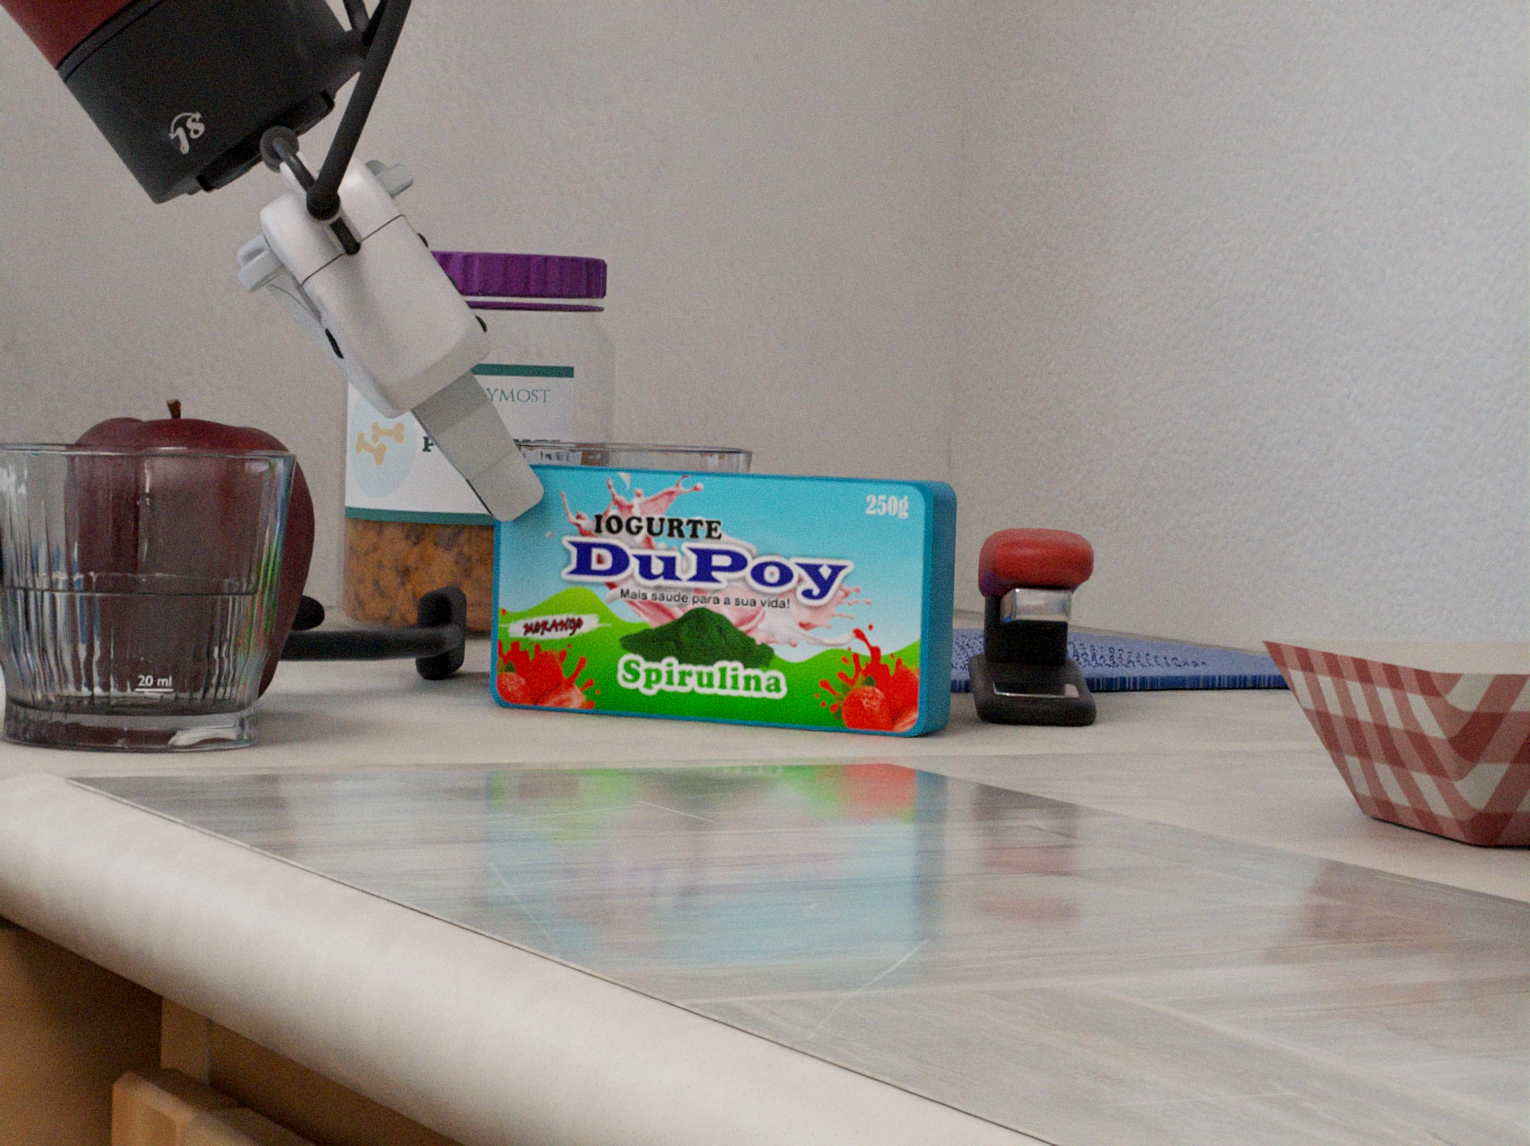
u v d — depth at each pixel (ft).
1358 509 5.270
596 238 5.970
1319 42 5.359
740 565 4.093
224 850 2.978
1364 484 5.258
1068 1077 2.092
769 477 4.077
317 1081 3.030
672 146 6.015
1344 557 5.297
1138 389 5.759
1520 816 3.205
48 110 5.598
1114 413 5.817
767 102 6.080
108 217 5.644
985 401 6.154
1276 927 2.690
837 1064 2.123
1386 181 5.220
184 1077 3.230
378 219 3.900
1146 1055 2.167
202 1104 3.117
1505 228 4.993
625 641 4.151
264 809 3.192
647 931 2.578
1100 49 5.861
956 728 4.138
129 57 4.067
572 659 4.178
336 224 3.872
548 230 5.935
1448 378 5.096
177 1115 3.114
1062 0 5.959
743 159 6.068
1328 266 5.336
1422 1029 2.284
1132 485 5.771
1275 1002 2.366
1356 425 5.275
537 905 2.684
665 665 4.132
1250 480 5.498
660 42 5.998
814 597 4.059
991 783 3.598
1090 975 2.449
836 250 6.144
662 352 6.026
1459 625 5.071
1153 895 2.835
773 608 4.078
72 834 3.206
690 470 4.169
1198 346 5.618
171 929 2.930
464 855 2.939
